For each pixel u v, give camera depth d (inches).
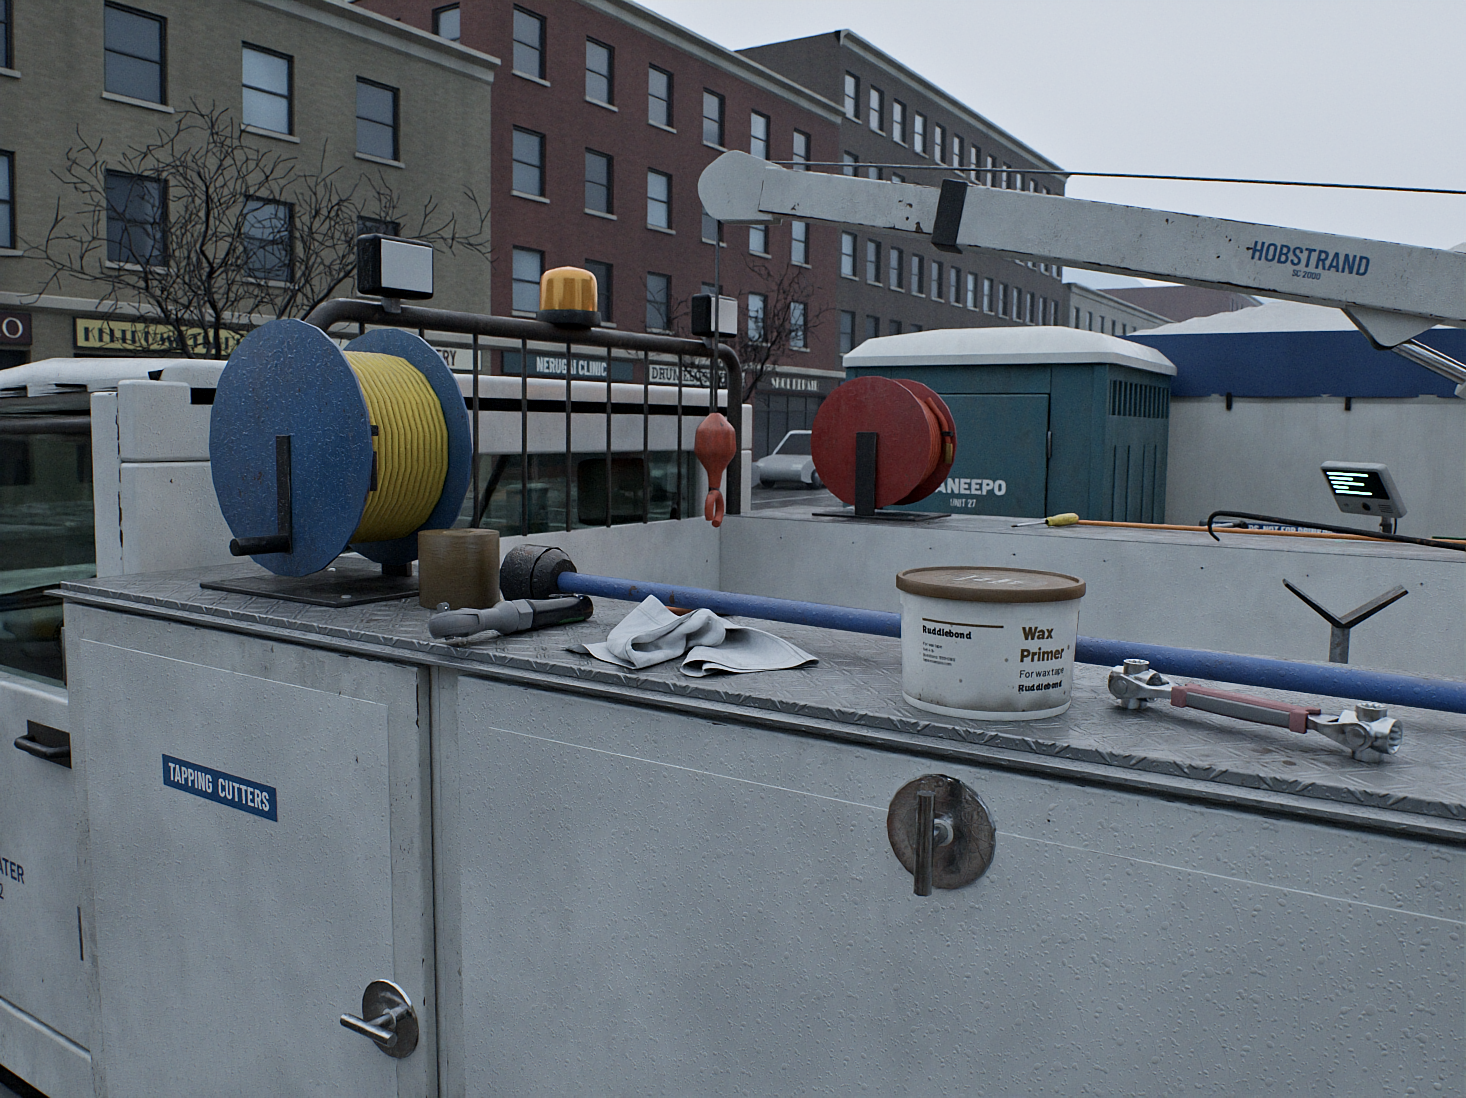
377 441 63.27
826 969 40.84
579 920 47.09
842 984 40.53
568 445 106.47
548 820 47.60
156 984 65.59
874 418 126.33
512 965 49.42
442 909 52.95
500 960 49.80
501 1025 50.09
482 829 49.85
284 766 57.13
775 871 41.71
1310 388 203.99
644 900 45.14
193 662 60.91
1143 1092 34.94
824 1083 41.24
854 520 123.98
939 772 37.99
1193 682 45.37
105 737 66.43
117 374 81.37
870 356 195.25
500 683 48.69
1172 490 218.56
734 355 127.71
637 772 44.84
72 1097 88.46
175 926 63.91
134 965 66.77
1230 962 33.29
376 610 60.41
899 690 43.52
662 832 44.40
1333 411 202.52
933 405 129.34
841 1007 40.62
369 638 54.01
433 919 53.12
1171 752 35.35
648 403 123.68
